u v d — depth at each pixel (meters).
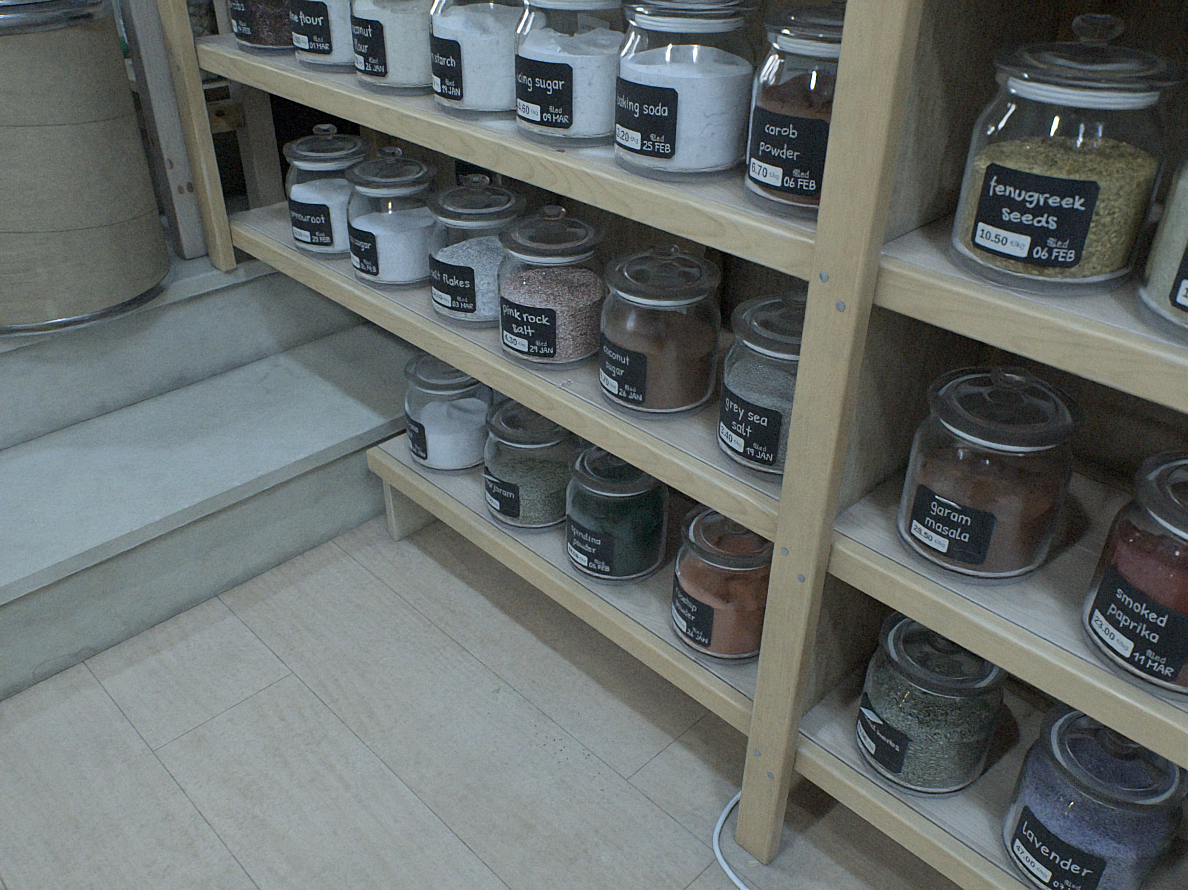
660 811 1.152
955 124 0.779
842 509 0.913
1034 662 0.773
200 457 1.437
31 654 1.285
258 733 1.242
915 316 0.736
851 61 0.671
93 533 1.285
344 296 1.349
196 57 1.393
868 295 0.745
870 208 0.702
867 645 1.106
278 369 1.664
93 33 1.275
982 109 0.802
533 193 1.368
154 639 1.380
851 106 0.683
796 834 1.128
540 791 1.174
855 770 0.997
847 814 1.151
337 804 1.155
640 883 1.075
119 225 1.373
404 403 1.574
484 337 1.213
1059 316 0.666
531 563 1.261
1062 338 0.663
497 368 1.151
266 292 1.651
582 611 1.213
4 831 1.120
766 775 1.030
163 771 1.192
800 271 0.795
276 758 1.210
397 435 1.585
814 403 0.803
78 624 1.316
